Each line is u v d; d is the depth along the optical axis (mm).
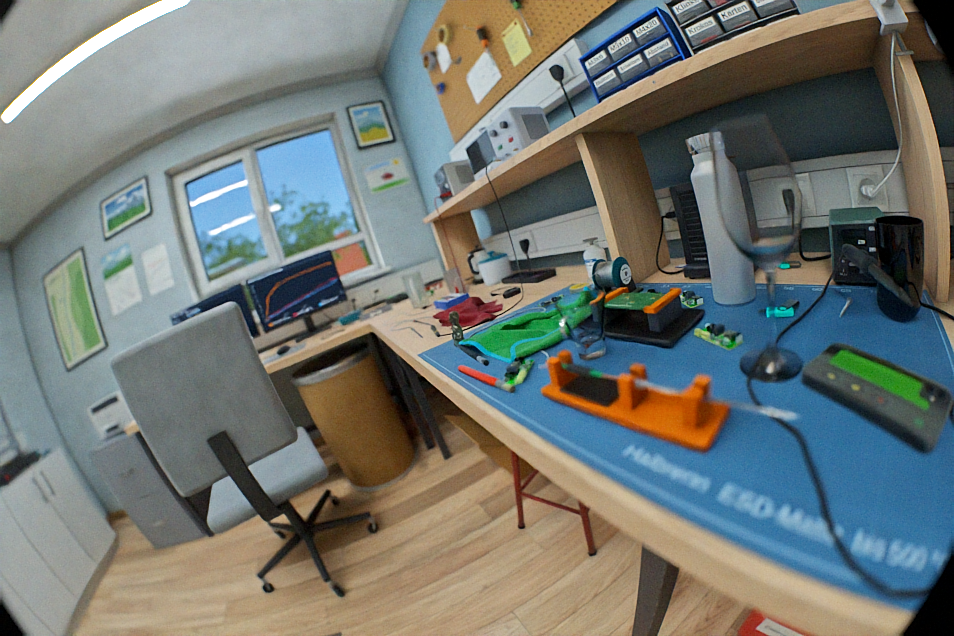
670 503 149
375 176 1992
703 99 404
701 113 494
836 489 77
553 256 1195
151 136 1247
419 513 1130
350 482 1419
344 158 2011
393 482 1369
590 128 531
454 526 1015
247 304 1509
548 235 1091
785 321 255
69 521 542
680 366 287
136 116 988
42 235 871
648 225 646
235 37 966
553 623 539
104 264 1218
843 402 116
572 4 576
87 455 1097
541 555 781
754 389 198
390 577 826
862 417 95
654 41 379
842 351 148
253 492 673
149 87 875
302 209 11111
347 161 1993
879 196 183
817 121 266
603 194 578
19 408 587
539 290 892
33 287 853
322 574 761
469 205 1285
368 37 1482
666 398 233
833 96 207
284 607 695
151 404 532
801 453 117
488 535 930
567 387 310
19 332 738
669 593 259
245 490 659
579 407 284
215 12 726
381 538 1026
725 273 344
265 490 761
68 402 1045
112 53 488
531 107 777
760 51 191
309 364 1462
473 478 1262
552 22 665
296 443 1038
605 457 216
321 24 1197
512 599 654
